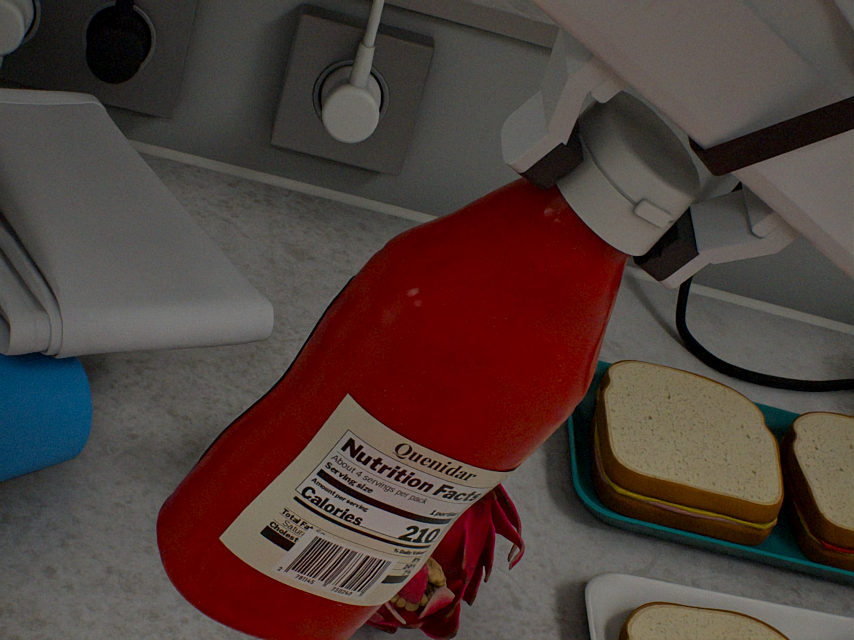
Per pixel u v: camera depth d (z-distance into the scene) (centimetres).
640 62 45.9
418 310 51.3
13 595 75.4
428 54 103.9
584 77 47.2
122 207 87.8
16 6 99.6
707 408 97.4
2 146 88.9
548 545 89.0
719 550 91.5
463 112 107.7
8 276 80.1
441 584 76.2
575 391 54.2
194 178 107.5
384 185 110.1
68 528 79.9
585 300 51.7
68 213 84.8
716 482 92.0
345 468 54.1
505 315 51.5
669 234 52.2
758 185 49.2
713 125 47.5
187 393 90.5
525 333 52.0
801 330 114.1
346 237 107.0
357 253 105.9
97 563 78.6
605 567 88.9
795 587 91.9
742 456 94.6
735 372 106.5
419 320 51.3
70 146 92.6
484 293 51.2
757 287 114.2
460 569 77.1
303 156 109.0
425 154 109.1
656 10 44.7
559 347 52.8
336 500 54.8
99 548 79.4
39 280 79.5
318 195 110.0
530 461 94.3
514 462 55.6
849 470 96.4
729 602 87.4
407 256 52.0
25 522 79.3
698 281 113.9
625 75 46.3
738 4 44.6
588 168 49.9
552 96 48.5
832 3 44.7
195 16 104.2
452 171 109.7
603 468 92.2
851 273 51.8
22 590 75.8
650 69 46.0
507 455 55.0
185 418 88.8
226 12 104.2
